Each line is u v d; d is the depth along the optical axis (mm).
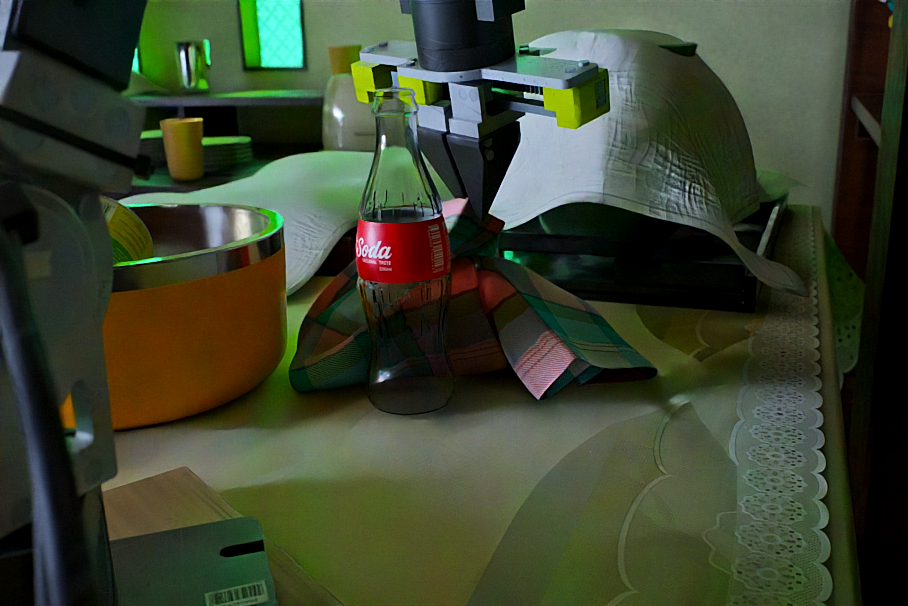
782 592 323
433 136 505
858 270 1796
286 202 816
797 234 905
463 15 457
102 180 239
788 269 642
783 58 1922
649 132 648
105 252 253
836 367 548
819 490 394
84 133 232
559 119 456
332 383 520
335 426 480
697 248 826
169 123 1657
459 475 420
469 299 516
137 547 325
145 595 295
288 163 1213
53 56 230
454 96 489
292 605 303
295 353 543
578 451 440
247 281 491
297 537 371
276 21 2416
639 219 736
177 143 1669
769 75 1941
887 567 898
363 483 415
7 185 202
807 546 352
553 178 683
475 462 432
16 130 215
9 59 215
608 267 768
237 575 305
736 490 397
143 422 473
